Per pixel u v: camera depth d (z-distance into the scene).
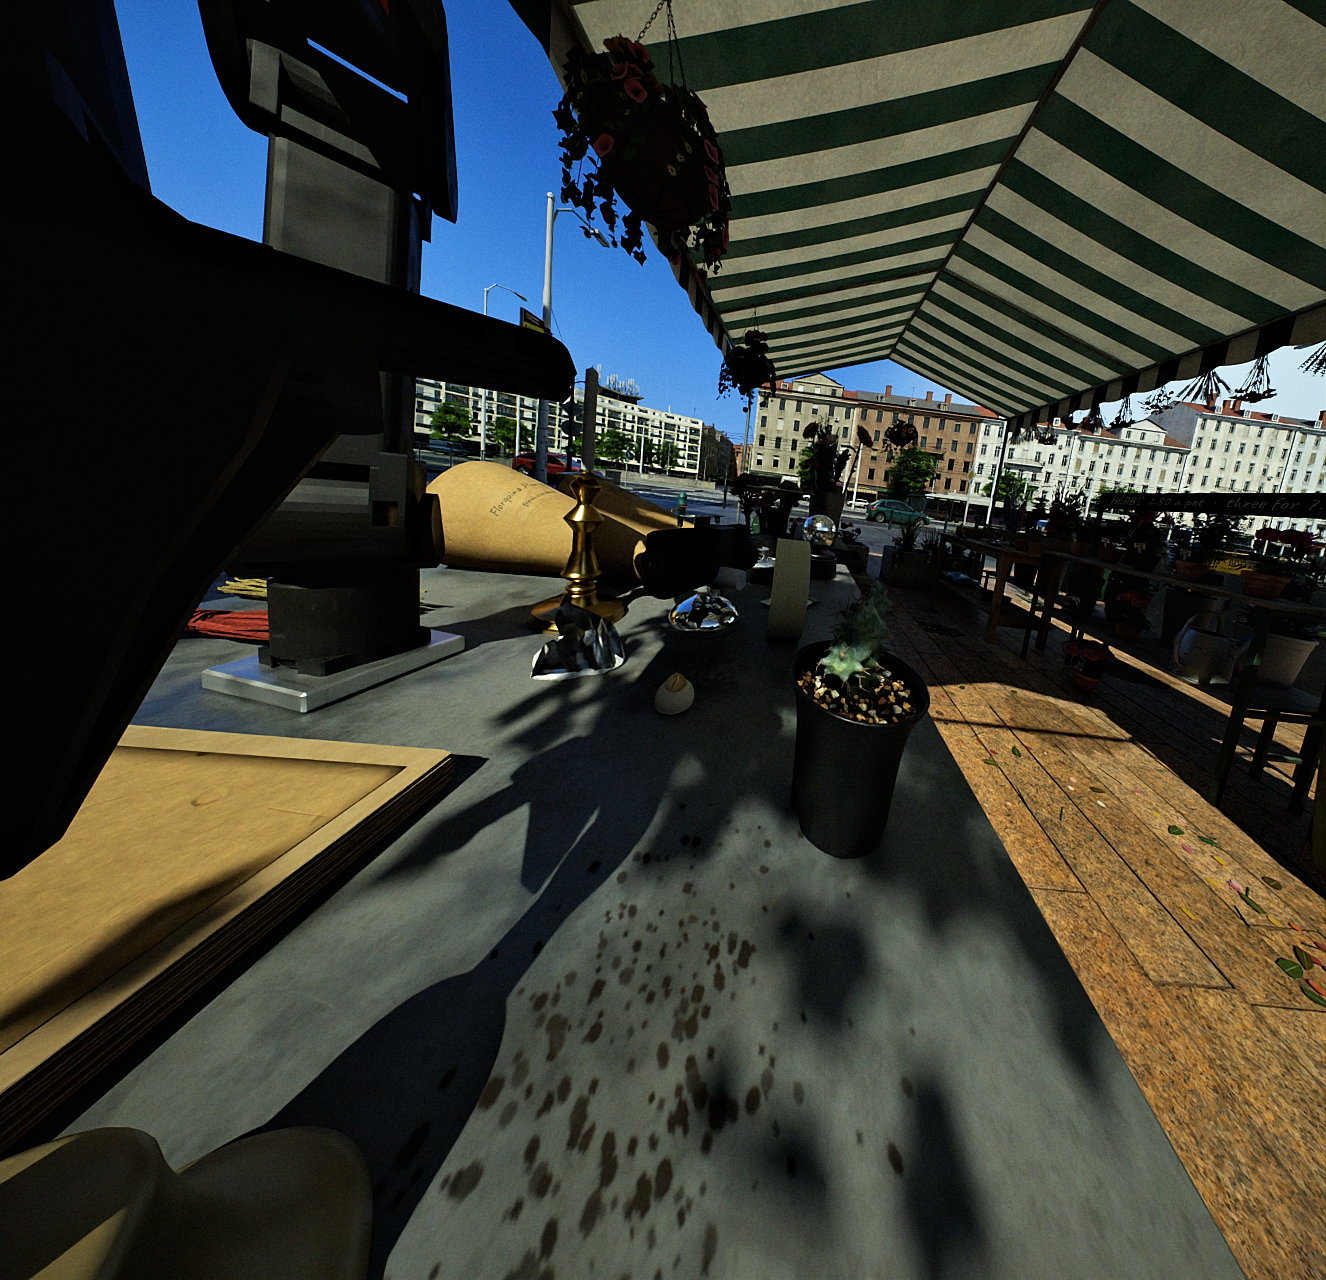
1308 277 1.394
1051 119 1.294
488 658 0.258
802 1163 0.079
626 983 0.103
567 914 0.117
